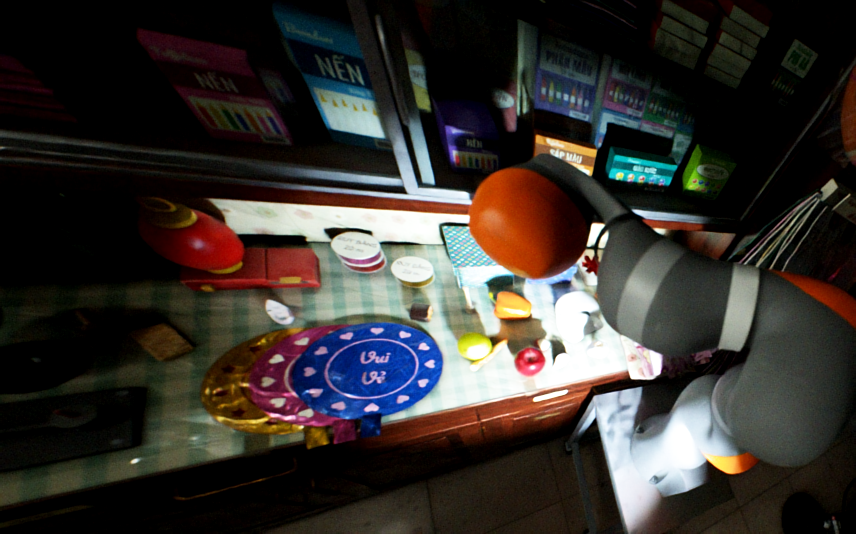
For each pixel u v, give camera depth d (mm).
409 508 1240
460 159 578
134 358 560
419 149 490
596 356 922
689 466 869
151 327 575
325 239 768
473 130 548
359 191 492
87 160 368
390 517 1205
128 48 436
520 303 868
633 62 514
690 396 731
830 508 2236
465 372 793
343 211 729
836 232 776
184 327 604
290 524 1086
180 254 562
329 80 450
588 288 1074
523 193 345
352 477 931
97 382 531
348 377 674
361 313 745
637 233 354
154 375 563
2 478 458
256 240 712
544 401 986
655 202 837
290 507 934
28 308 531
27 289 538
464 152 571
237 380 604
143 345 562
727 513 1855
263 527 993
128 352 560
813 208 698
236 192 434
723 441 599
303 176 463
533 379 863
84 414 489
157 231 539
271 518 954
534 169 375
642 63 520
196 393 576
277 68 448
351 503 1173
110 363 546
